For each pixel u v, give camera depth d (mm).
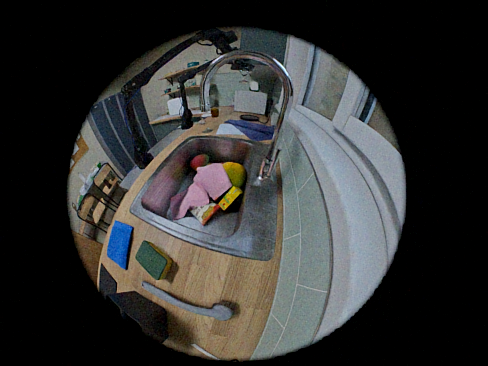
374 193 77
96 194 794
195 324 95
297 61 198
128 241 177
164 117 1005
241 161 587
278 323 80
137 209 248
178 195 472
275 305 128
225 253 211
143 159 448
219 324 104
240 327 101
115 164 1126
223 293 158
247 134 549
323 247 97
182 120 750
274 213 273
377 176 69
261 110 873
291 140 294
